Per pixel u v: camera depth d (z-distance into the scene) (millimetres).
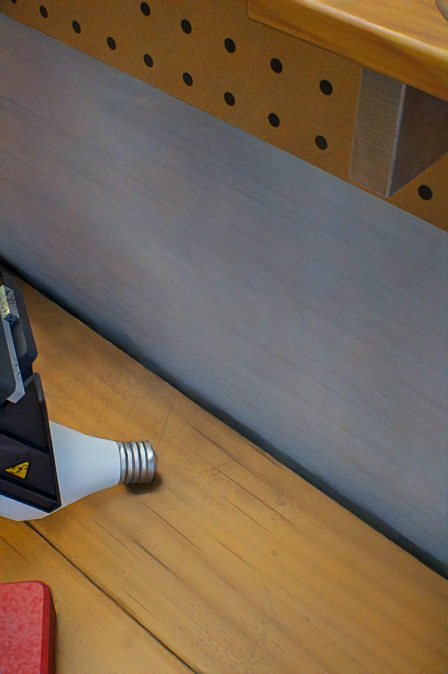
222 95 401
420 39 211
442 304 411
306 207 439
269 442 582
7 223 675
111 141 523
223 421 609
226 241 499
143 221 545
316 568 510
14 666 438
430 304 416
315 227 442
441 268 400
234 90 394
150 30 411
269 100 383
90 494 545
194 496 545
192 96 415
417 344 437
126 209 551
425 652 475
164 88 426
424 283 412
